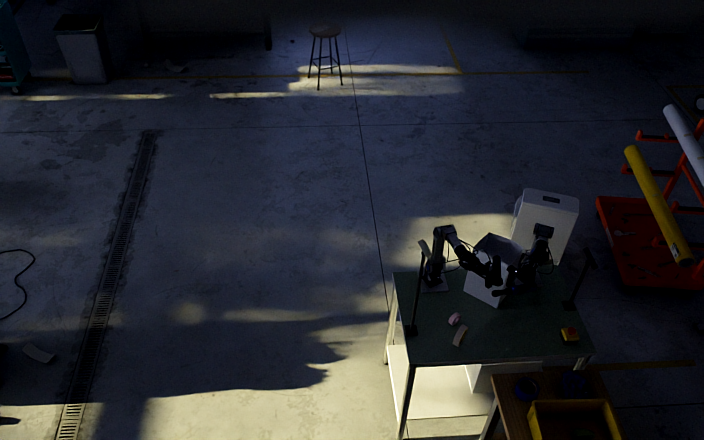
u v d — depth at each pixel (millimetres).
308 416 3667
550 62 6961
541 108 6244
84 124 5825
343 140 5745
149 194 5108
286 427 3611
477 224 4945
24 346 3977
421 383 3593
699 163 4097
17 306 4214
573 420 2818
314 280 4459
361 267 4566
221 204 5040
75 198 5047
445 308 3194
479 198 5182
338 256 4642
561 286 3327
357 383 3841
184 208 4993
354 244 4741
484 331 3092
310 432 3592
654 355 4055
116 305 4243
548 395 2916
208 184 5223
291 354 3986
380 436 3585
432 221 4957
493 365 3353
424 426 3639
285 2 166
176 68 6639
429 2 169
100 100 6137
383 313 4253
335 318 4210
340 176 5350
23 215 4882
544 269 3416
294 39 7207
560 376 2995
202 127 5840
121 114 5965
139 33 163
